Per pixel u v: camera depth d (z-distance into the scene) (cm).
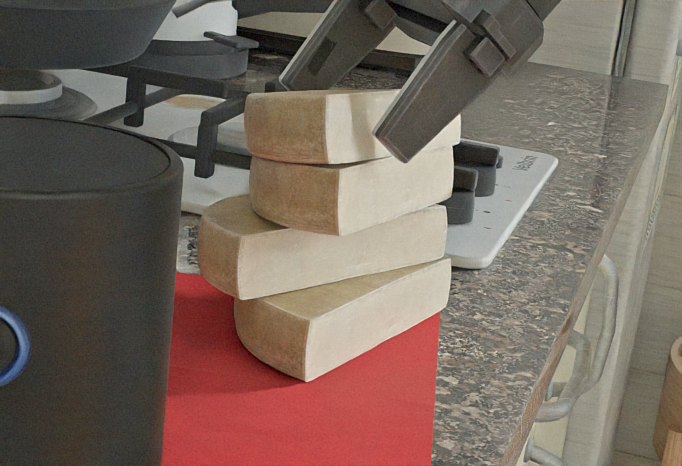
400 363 63.2
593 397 156.1
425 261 68.5
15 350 27.3
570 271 79.4
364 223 60.7
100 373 28.2
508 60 60.6
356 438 55.2
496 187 92.6
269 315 60.2
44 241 26.8
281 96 58.3
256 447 53.5
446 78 60.2
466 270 77.3
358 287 63.5
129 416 29.2
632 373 231.8
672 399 191.9
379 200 62.0
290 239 61.2
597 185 99.2
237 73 120.6
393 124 59.8
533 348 67.1
